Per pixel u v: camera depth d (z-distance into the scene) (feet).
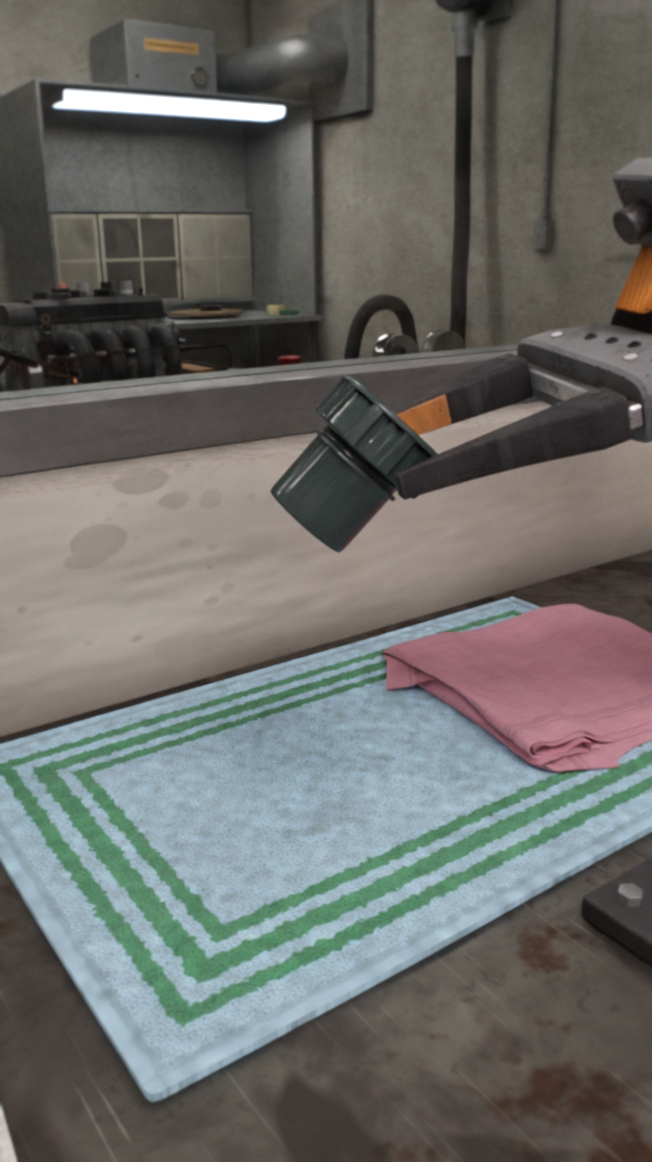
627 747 1.812
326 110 15.844
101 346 9.041
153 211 17.120
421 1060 1.135
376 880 1.446
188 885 1.441
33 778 1.746
